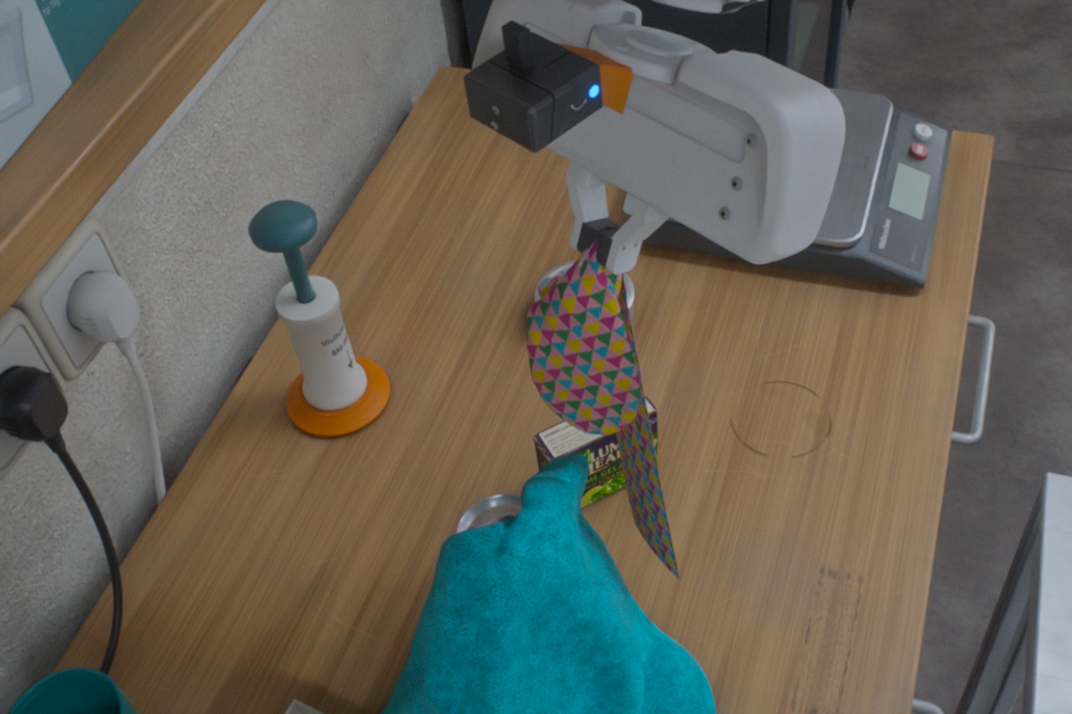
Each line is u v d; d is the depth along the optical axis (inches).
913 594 32.37
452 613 26.68
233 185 40.37
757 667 31.37
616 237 23.44
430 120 48.18
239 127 40.07
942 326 38.58
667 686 29.26
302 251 45.79
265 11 39.09
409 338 40.31
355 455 37.20
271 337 40.91
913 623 31.80
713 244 40.84
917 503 34.26
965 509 72.87
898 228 40.25
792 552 33.56
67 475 34.85
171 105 19.74
